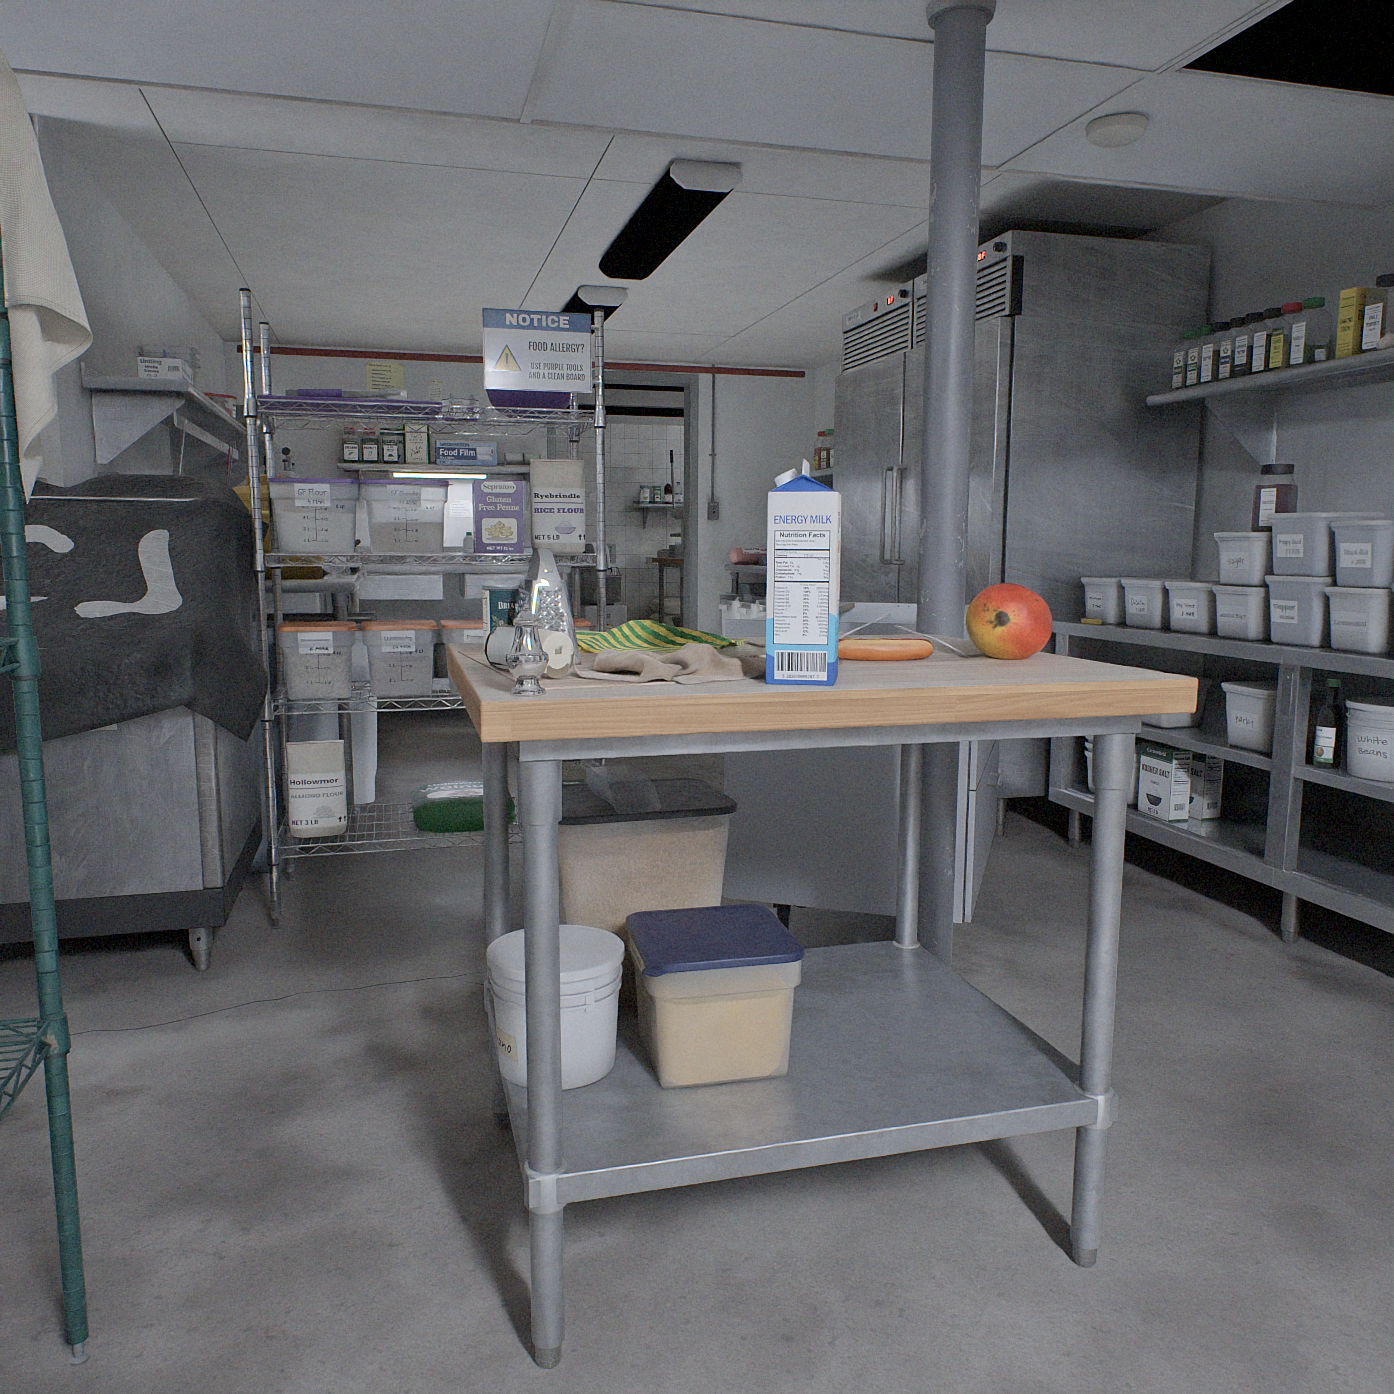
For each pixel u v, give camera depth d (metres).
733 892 2.696
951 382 2.023
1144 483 3.798
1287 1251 1.610
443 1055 2.217
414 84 2.331
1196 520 3.907
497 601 1.626
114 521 2.670
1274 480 3.557
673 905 1.791
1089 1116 1.523
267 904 3.140
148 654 2.383
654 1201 1.727
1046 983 2.592
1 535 1.236
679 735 1.299
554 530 3.045
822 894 2.625
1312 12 2.004
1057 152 2.719
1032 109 2.457
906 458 4.257
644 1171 1.361
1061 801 3.722
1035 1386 1.350
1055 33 2.088
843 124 2.549
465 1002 2.474
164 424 4.408
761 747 1.328
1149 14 2.012
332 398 2.841
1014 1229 1.659
